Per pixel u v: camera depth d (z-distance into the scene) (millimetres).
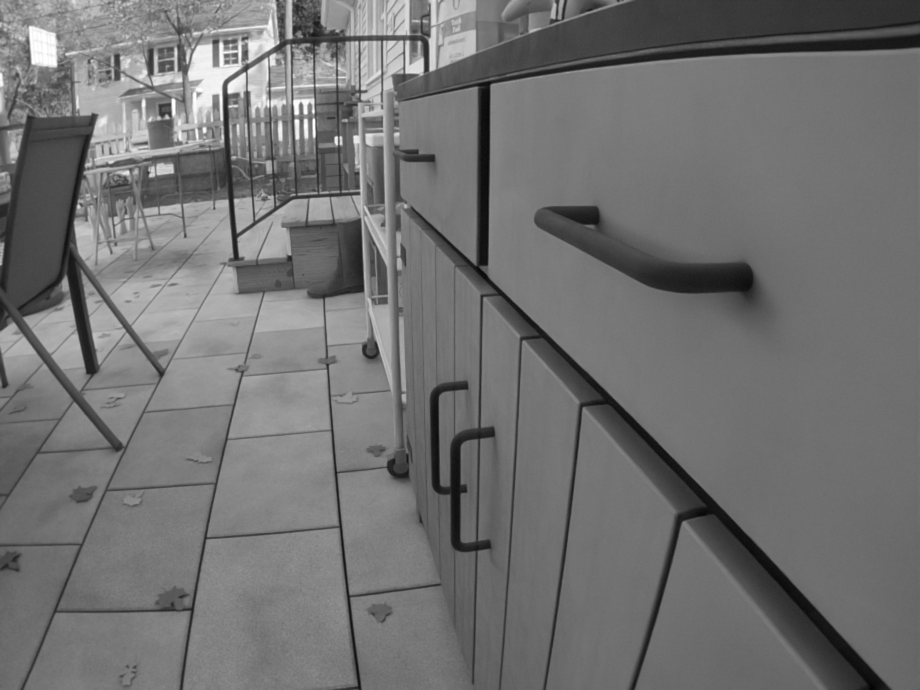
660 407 251
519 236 417
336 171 5082
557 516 387
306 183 7819
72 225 1722
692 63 197
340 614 1035
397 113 1143
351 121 3919
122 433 1624
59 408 1758
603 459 312
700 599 223
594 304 308
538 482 421
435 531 939
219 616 1008
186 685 849
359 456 1549
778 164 163
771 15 155
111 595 1023
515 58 396
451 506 551
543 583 424
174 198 6984
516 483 475
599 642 327
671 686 244
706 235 207
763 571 204
